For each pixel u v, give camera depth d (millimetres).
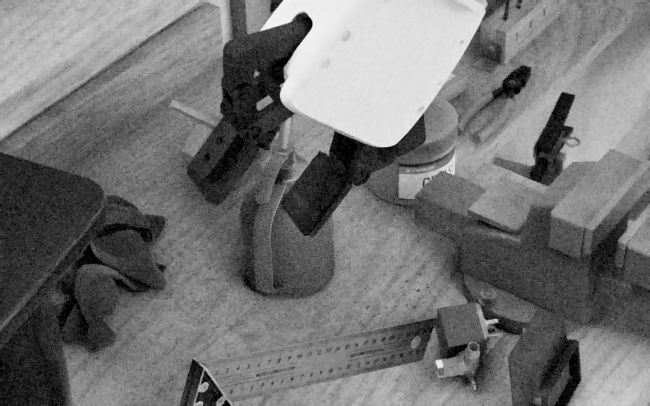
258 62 762
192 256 1310
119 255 1251
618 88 2638
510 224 1210
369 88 789
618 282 1174
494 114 1883
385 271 1288
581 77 2472
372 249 1311
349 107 793
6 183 1040
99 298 1210
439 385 1180
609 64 2559
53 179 1040
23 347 1002
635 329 1171
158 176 1400
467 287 1247
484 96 1892
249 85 767
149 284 1249
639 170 1175
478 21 805
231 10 1579
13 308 947
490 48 1963
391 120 817
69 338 1220
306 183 859
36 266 976
